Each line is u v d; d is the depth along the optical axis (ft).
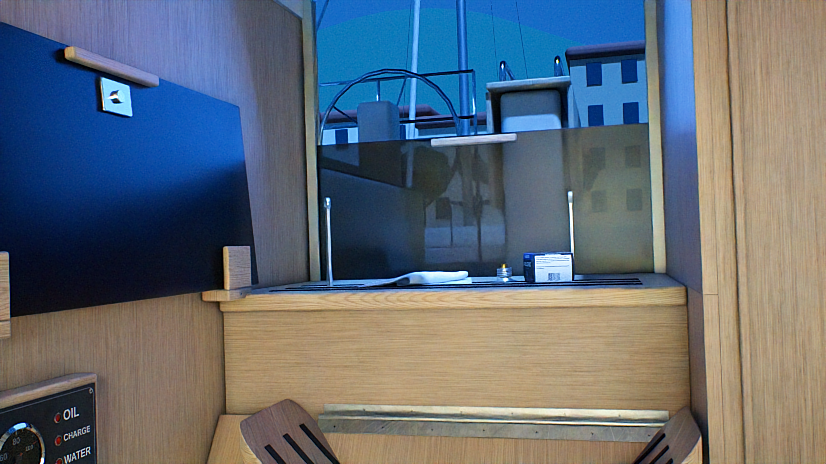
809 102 2.926
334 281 5.254
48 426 2.720
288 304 4.068
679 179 3.764
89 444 2.928
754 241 2.970
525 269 4.376
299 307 4.052
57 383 2.796
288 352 4.122
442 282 4.468
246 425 3.448
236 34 4.512
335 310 4.057
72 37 3.106
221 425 4.098
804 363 2.923
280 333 4.134
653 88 4.866
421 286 4.268
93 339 3.163
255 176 4.688
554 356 3.771
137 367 3.451
